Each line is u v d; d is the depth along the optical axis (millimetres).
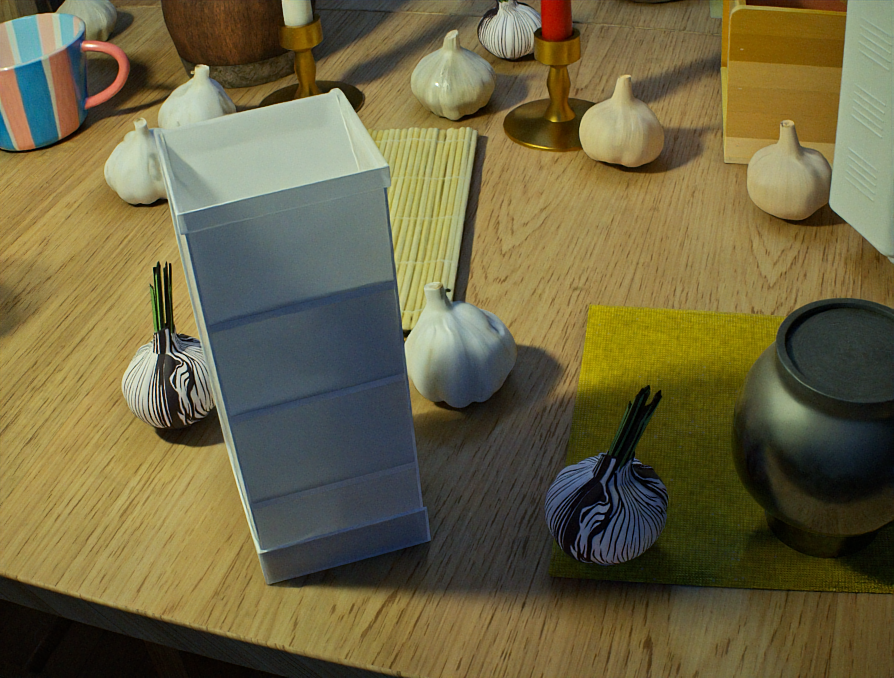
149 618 543
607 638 514
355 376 500
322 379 495
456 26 1056
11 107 891
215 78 981
